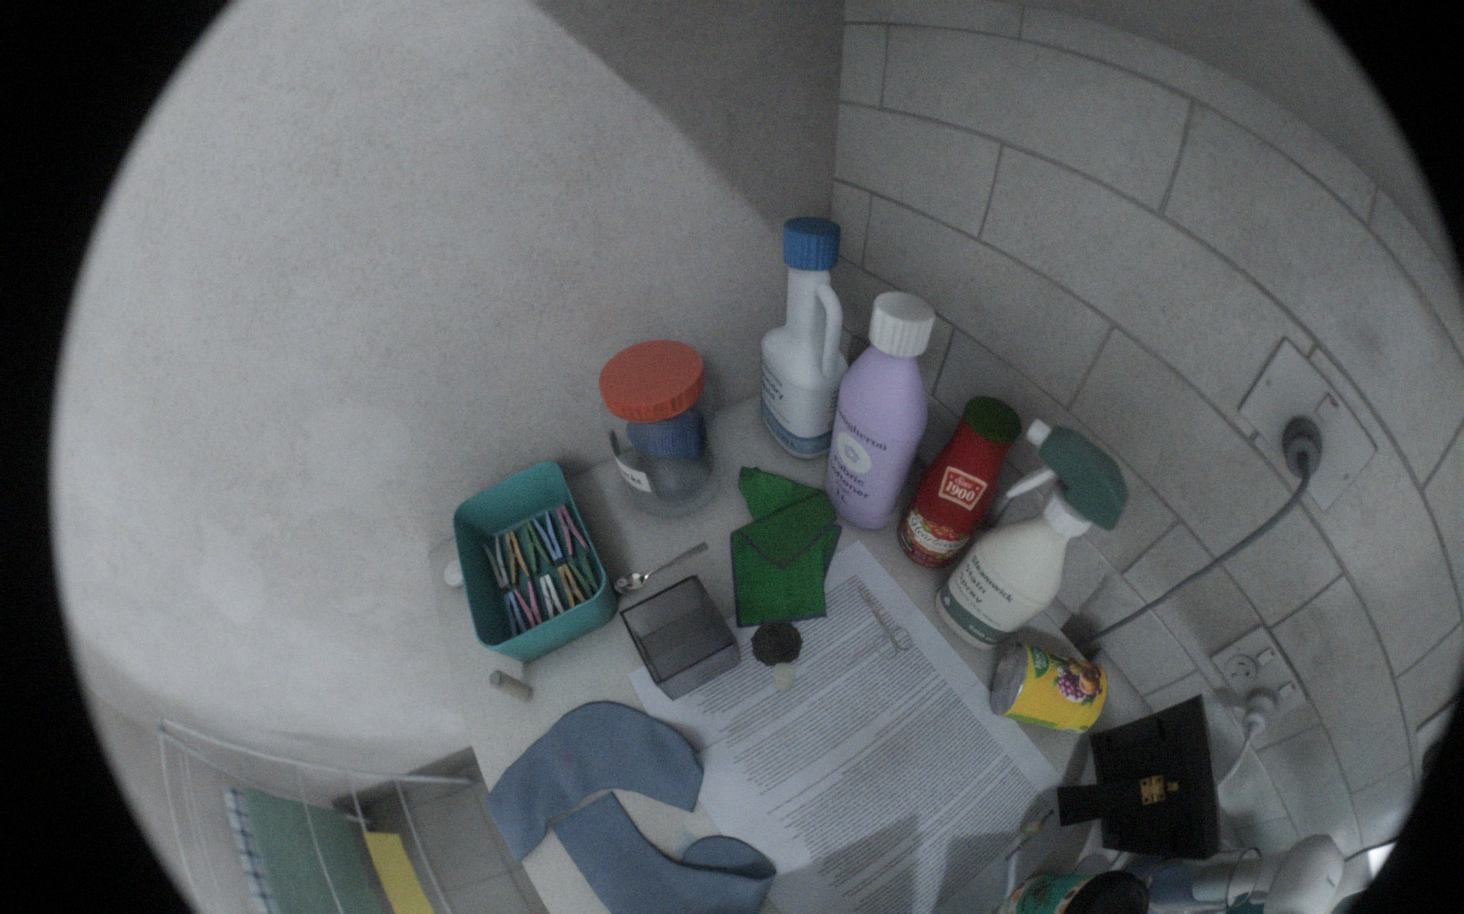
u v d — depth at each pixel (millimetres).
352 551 405
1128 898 151
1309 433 139
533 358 428
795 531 516
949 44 248
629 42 248
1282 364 154
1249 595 226
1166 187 183
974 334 421
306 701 457
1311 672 154
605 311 443
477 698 379
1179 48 96
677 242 433
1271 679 196
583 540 494
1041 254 310
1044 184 270
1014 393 410
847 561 497
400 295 291
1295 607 177
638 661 422
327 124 140
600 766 349
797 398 511
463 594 455
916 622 450
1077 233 270
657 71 283
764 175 425
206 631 242
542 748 353
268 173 123
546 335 420
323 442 310
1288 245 116
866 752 367
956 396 484
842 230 509
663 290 467
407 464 401
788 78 345
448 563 479
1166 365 254
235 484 238
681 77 298
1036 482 292
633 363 438
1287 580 185
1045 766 339
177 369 128
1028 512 457
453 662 401
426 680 650
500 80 216
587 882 275
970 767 350
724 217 441
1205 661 279
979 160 307
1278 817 149
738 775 354
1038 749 353
